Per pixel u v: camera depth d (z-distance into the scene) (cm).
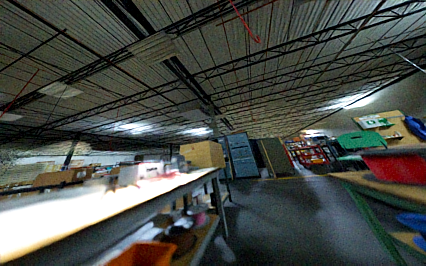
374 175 61.0
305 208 118.4
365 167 152.8
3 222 29.6
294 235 83.8
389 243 58.0
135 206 33.4
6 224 28.6
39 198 50.2
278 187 196.4
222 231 91.7
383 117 307.5
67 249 22.5
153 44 254.8
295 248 72.9
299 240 78.7
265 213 119.1
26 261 18.7
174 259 57.1
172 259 57.2
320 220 96.5
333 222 92.0
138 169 69.4
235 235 92.2
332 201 125.2
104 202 37.6
